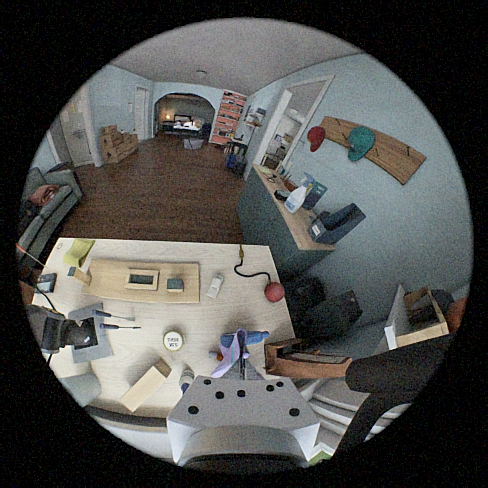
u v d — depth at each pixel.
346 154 0.595
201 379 0.062
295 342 0.265
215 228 1.471
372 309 0.459
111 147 1.313
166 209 1.383
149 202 1.351
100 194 1.090
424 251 0.225
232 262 0.427
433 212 0.169
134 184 1.448
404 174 0.270
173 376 0.174
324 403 0.128
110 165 1.539
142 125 2.505
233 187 2.228
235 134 4.080
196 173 2.163
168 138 3.585
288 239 0.687
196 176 2.088
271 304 0.380
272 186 0.932
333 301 0.515
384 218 0.435
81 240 0.228
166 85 1.762
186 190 1.735
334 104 0.514
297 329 0.574
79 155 1.003
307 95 1.290
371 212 0.509
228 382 0.063
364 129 0.346
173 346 0.207
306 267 0.929
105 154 1.343
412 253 0.287
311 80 0.568
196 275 0.339
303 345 0.522
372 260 0.508
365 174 0.503
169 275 0.309
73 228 0.680
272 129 1.637
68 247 0.190
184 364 0.203
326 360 0.150
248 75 1.220
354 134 0.408
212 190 1.944
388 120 0.227
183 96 3.594
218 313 0.313
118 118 1.238
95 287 0.191
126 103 1.154
